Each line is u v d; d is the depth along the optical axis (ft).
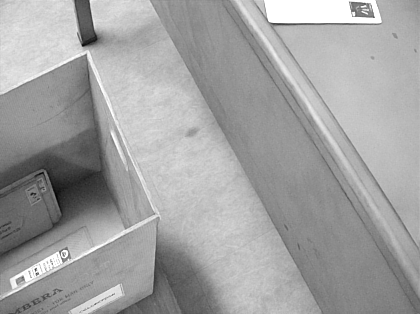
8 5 5.407
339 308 1.354
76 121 3.472
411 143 1.613
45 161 3.537
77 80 3.270
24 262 3.481
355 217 1.125
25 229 3.563
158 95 4.825
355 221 1.131
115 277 2.952
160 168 4.451
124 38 5.165
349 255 1.207
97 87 3.126
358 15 1.874
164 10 1.972
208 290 3.946
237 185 4.391
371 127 1.638
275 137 1.385
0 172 3.373
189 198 4.321
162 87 4.871
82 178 3.833
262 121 1.430
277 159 1.421
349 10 1.884
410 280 0.973
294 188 1.379
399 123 1.649
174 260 4.056
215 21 1.501
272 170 1.479
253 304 3.900
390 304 1.095
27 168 3.485
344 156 1.094
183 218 4.232
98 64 4.995
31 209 3.552
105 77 4.918
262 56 1.263
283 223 1.569
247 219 4.243
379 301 1.137
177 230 4.180
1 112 3.093
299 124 1.232
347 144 1.107
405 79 1.742
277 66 1.218
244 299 3.918
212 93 1.778
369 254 1.117
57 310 2.867
